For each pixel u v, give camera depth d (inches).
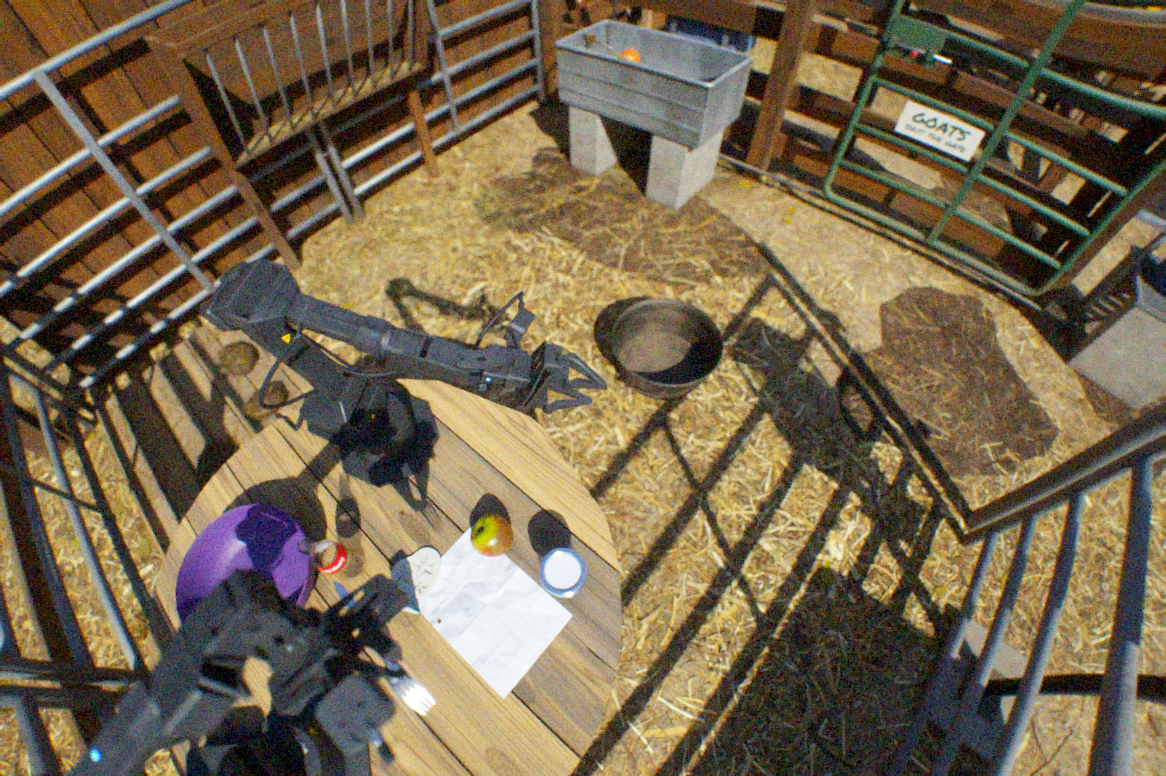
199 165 67.68
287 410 63.98
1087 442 53.82
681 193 83.75
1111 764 17.86
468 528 32.13
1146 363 50.55
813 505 54.40
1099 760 18.24
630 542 54.08
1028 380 60.67
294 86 67.62
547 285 77.98
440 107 92.53
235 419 63.87
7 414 48.05
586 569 27.25
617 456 60.30
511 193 93.64
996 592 45.62
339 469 35.36
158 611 29.82
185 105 56.98
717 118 72.64
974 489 52.90
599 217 87.25
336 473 35.19
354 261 85.89
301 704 14.86
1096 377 57.98
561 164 98.34
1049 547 47.15
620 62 71.41
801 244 79.81
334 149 80.22
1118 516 47.27
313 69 68.22
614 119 87.60
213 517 33.74
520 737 24.87
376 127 87.99
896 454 56.84
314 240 90.73
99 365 70.99
